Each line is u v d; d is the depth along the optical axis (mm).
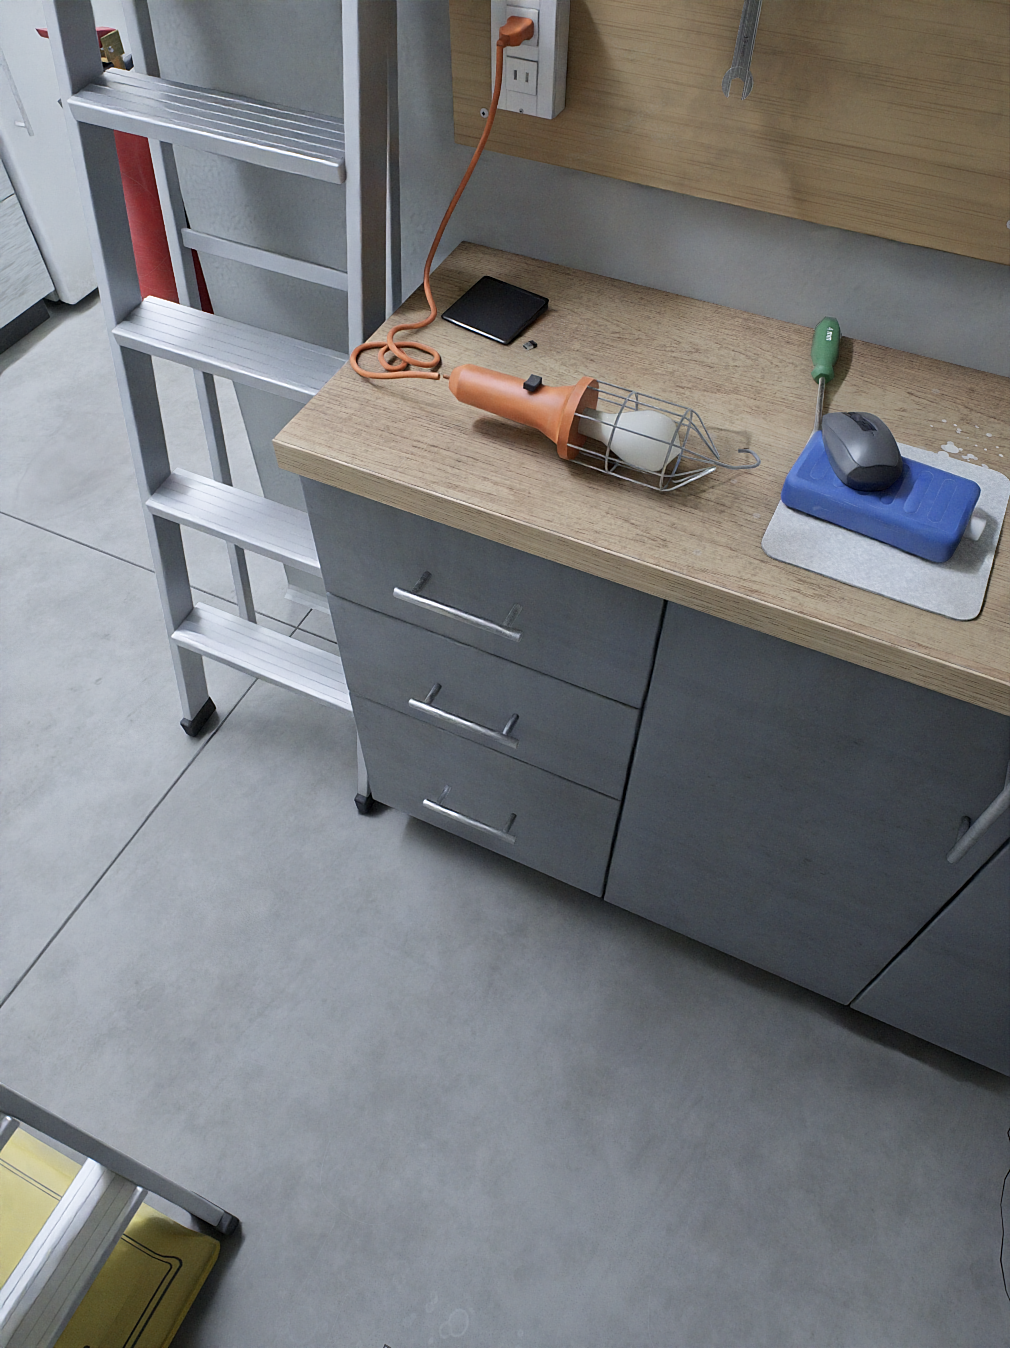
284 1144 1349
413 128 1091
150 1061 1417
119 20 2384
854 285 1003
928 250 946
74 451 2263
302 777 1716
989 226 894
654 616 915
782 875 1172
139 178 1296
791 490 856
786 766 1001
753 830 1124
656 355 1025
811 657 862
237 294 1414
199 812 1673
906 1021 1319
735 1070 1410
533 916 1556
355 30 884
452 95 1042
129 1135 1356
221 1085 1397
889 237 940
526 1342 1210
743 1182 1320
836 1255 1268
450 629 1088
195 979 1492
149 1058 1420
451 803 1444
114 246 1186
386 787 1507
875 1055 1424
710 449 855
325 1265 1260
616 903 1452
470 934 1537
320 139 986
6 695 1827
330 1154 1341
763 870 1183
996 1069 1308
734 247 1030
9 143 2228
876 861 1059
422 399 978
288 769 1726
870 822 1010
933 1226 1288
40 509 2142
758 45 866
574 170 1045
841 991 1338
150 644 1904
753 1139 1353
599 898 1575
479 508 880
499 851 1500
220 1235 1281
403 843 1636
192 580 2010
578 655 1017
